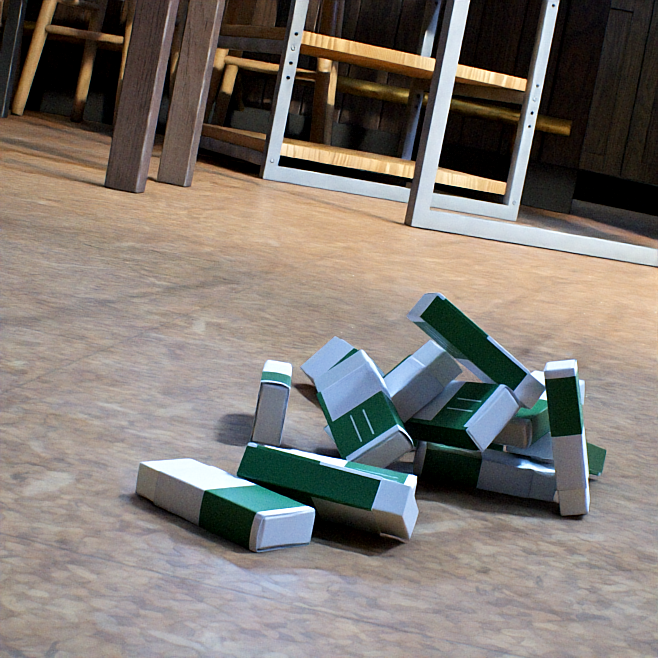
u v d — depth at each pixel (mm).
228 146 2636
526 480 563
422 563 453
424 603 415
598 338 1130
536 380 550
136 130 1655
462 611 414
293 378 721
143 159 1662
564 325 1173
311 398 680
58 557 393
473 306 1183
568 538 516
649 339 1191
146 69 1646
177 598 380
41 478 465
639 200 5050
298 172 2494
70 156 2123
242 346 785
